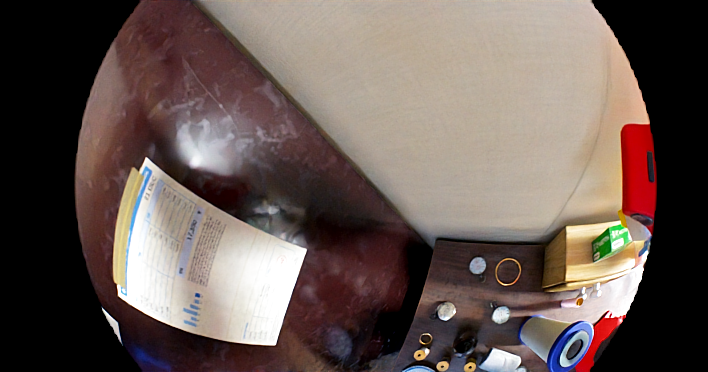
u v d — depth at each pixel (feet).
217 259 0.410
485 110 0.433
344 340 0.817
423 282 1.787
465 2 0.204
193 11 0.201
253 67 0.494
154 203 0.256
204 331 0.293
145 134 0.218
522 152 0.481
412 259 1.512
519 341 0.604
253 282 0.497
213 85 0.388
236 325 0.401
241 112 0.487
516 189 0.646
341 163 0.864
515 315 0.763
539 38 0.171
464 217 1.058
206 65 0.347
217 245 0.418
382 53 0.406
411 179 0.904
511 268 0.998
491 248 1.192
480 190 0.766
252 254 0.512
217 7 0.260
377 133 0.703
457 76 0.386
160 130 0.263
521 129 0.415
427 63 0.389
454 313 1.045
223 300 0.393
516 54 0.248
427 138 0.631
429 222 1.320
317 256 0.734
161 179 0.279
